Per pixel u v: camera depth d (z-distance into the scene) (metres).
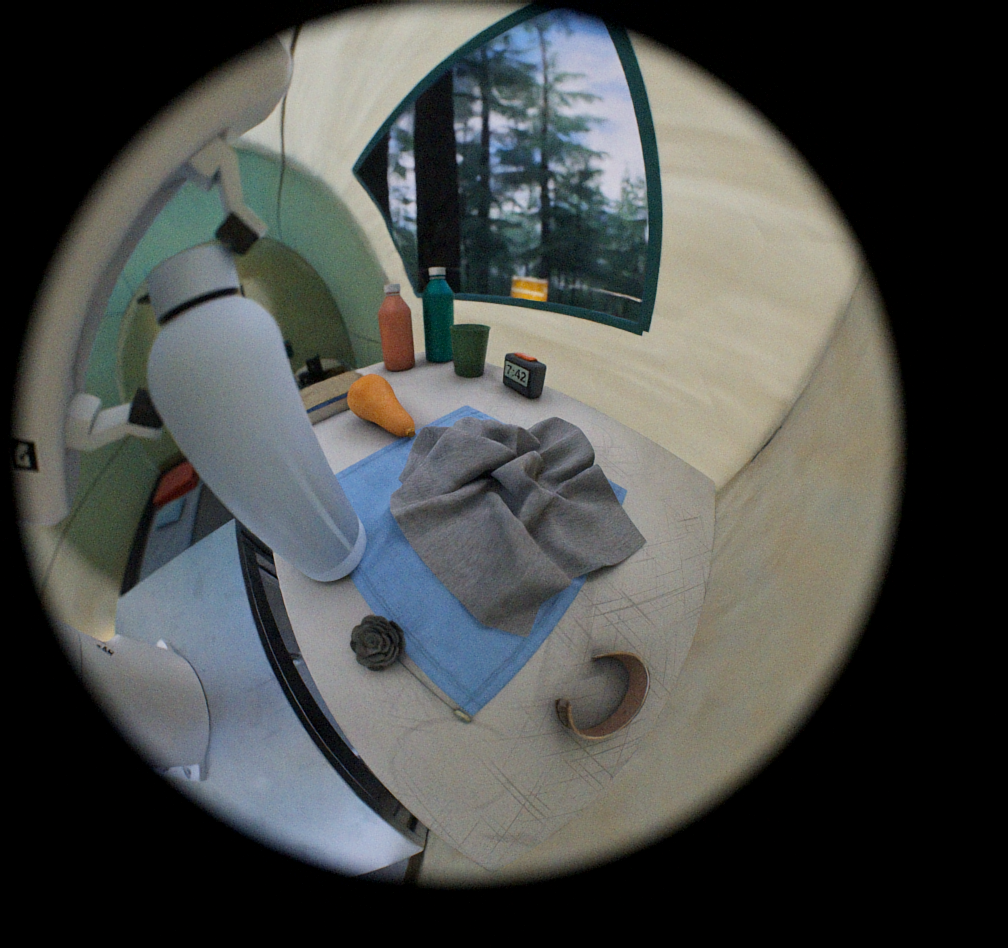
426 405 0.349
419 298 0.743
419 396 0.374
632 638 0.094
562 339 0.432
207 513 0.995
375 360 1.644
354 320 1.572
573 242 0.260
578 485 0.200
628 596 0.121
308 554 0.107
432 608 0.131
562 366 0.479
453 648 0.108
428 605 0.132
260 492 0.073
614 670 0.079
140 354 0.604
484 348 0.402
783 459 0.104
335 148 0.229
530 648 0.105
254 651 0.108
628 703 0.053
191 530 0.833
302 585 0.132
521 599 0.123
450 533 0.179
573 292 0.334
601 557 0.148
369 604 0.129
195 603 0.116
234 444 0.059
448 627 0.120
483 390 0.390
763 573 0.073
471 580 0.145
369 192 0.401
